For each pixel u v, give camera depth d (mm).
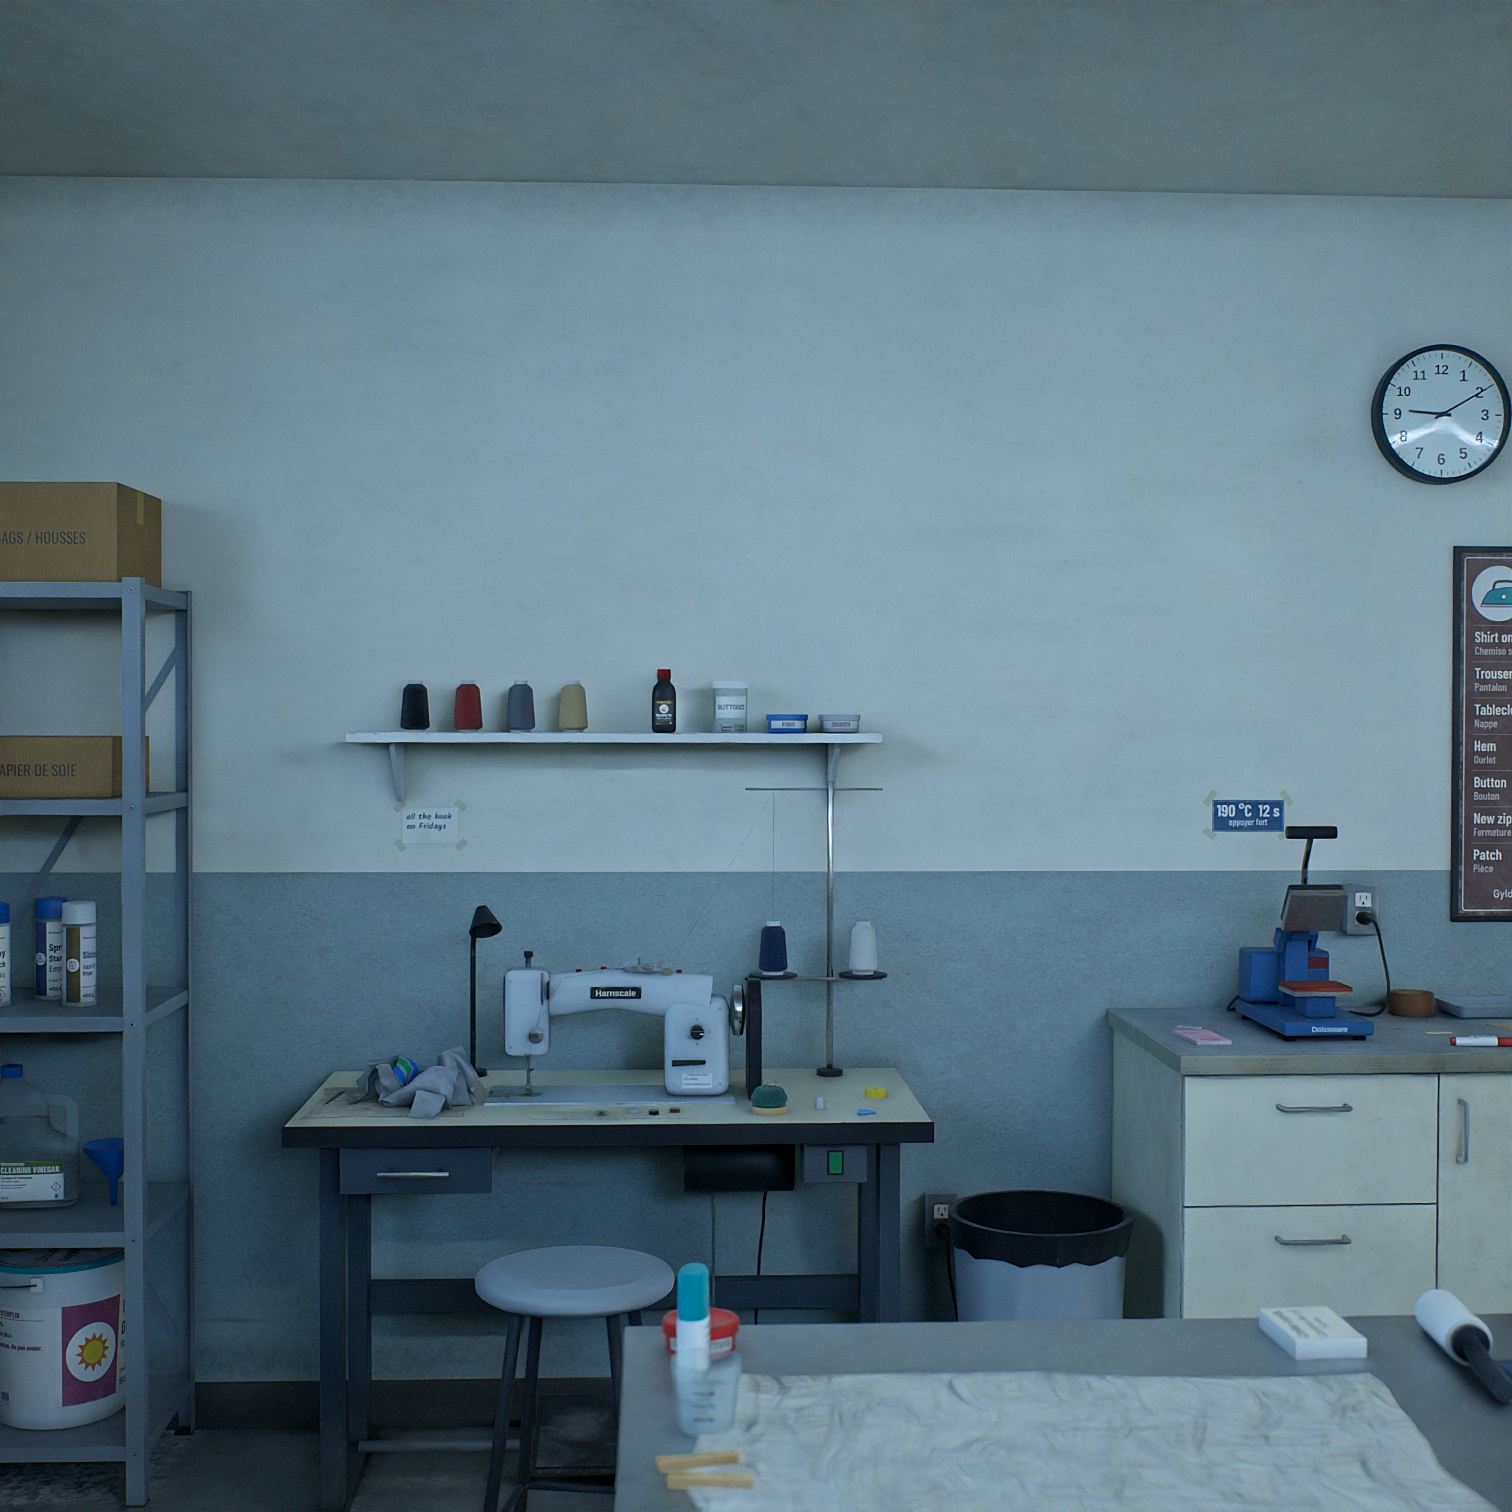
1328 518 4281
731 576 4218
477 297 4182
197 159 4012
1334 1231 3716
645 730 4214
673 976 3871
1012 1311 3704
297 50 3353
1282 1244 3681
